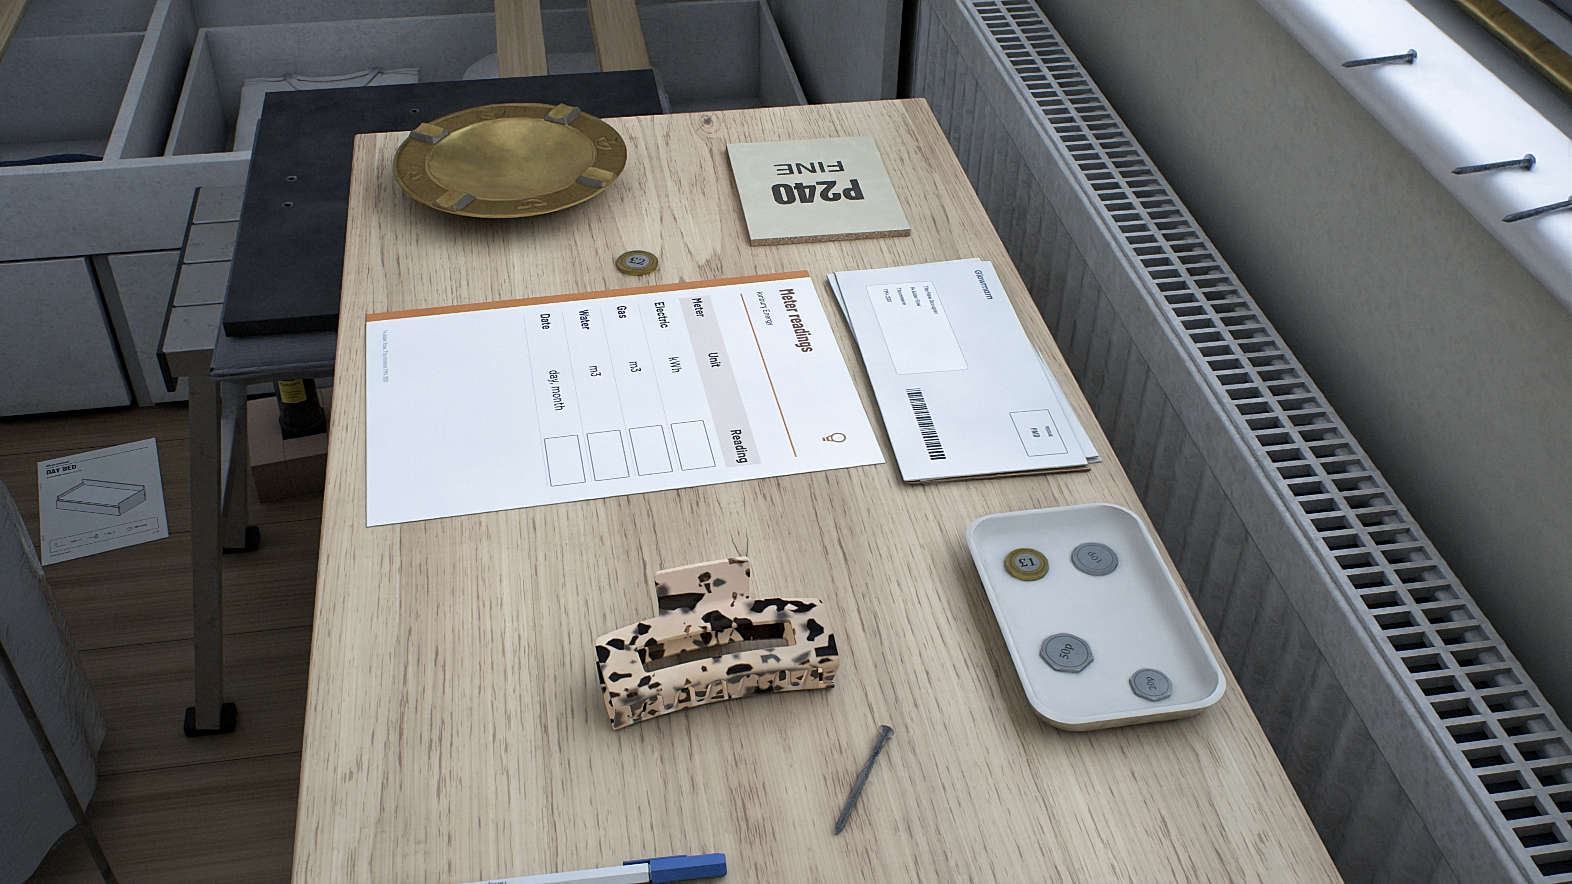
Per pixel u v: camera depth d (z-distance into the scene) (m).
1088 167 1.163
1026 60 1.299
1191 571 1.002
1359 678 0.794
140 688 1.720
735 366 0.967
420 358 0.967
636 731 0.738
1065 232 1.181
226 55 2.561
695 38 2.686
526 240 1.080
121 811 1.590
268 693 1.717
